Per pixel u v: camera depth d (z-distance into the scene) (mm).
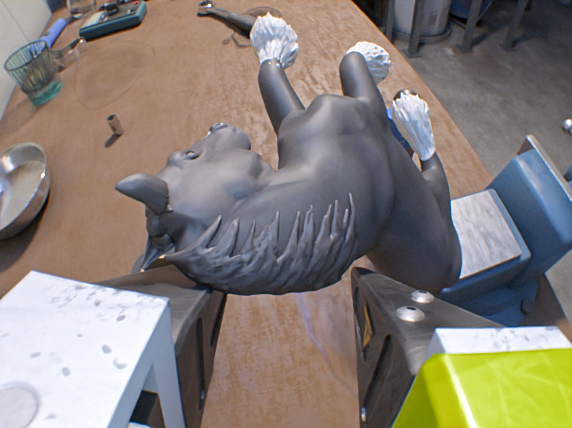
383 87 475
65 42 658
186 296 68
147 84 520
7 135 503
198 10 646
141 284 71
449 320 67
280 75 124
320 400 279
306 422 270
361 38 546
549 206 231
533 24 2208
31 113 525
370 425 65
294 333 312
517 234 250
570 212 223
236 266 74
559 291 1146
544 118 1639
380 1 1975
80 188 419
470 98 1727
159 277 77
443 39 2034
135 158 437
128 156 440
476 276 236
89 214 396
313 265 83
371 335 76
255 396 284
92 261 363
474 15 1750
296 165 91
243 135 104
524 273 251
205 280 74
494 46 2013
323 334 310
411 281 129
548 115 1651
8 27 586
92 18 637
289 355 302
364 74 117
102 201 405
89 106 509
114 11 622
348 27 567
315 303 325
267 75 123
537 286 298
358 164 96
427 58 1926
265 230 77
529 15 2290
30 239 384
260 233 77
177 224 75
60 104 525
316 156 92
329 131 97
